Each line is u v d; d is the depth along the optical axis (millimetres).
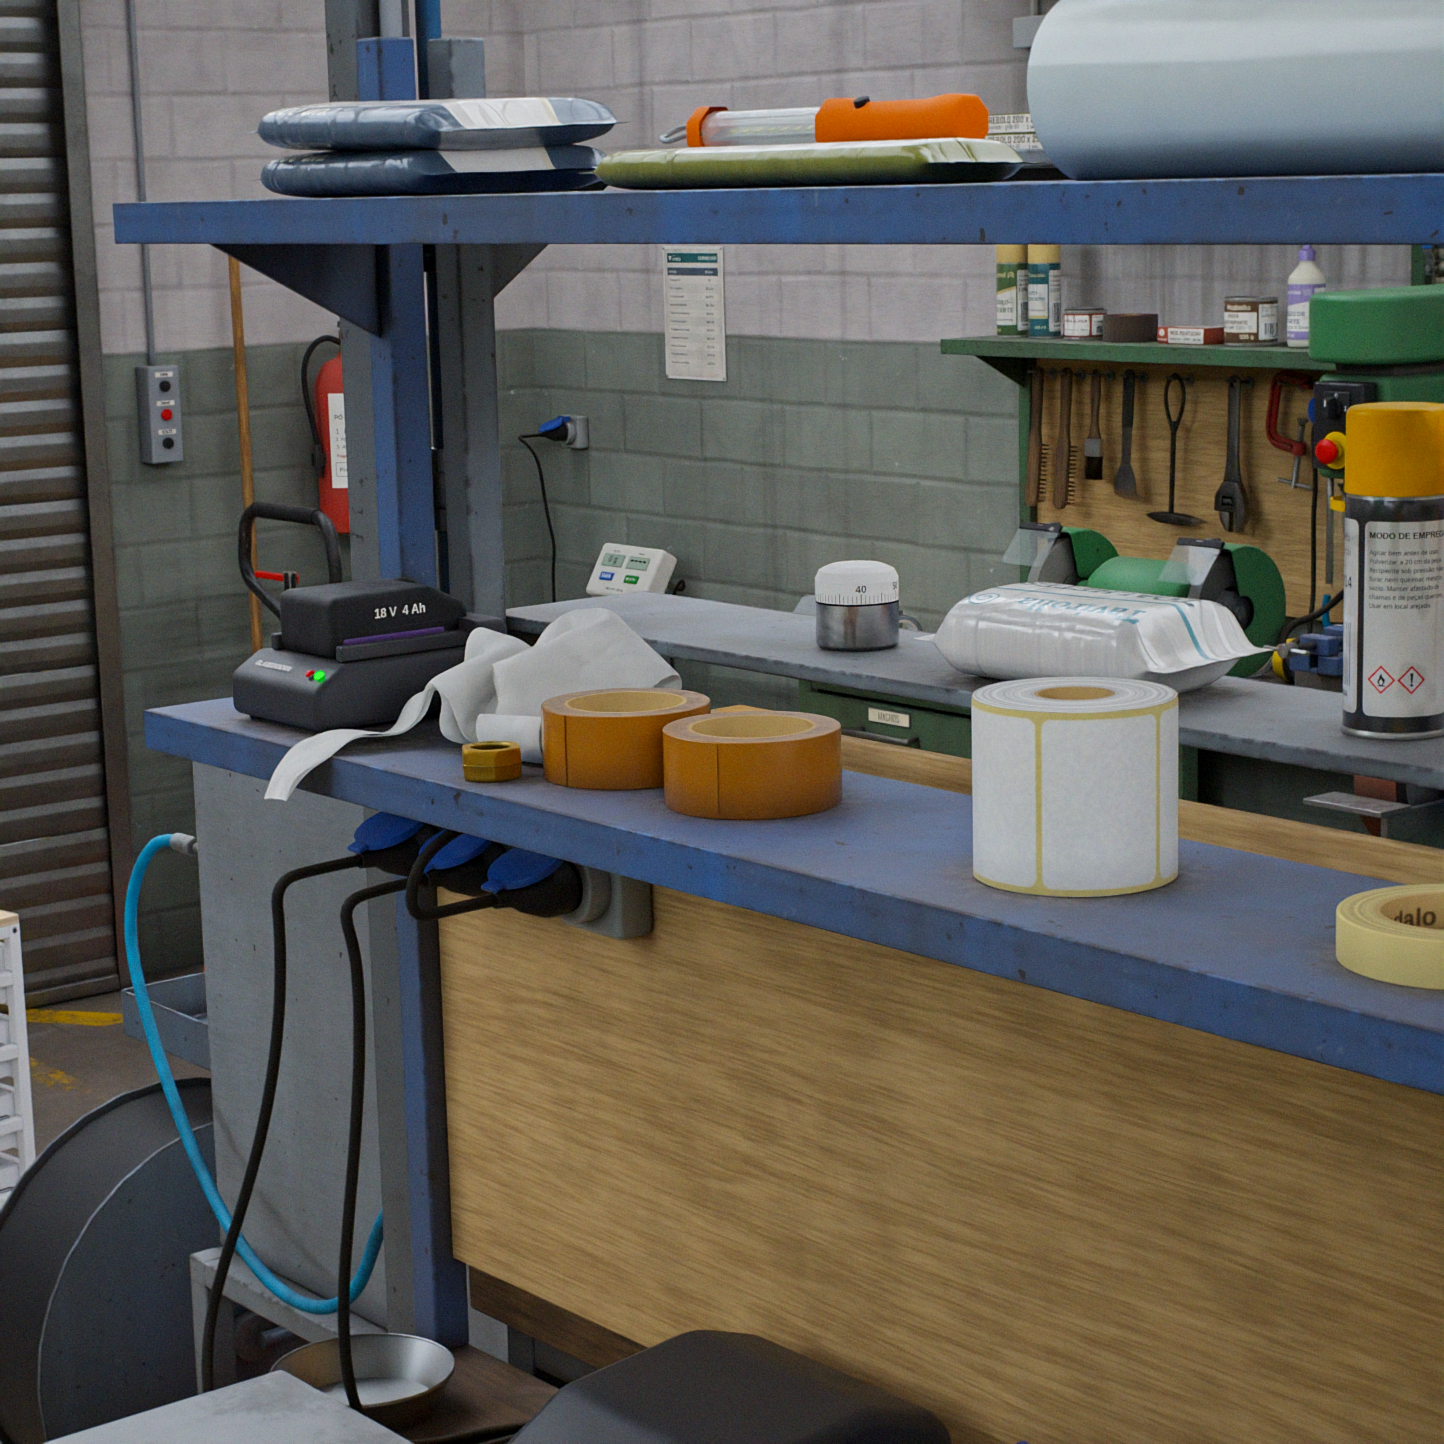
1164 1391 1842
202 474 6930
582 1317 2417
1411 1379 1687
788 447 6773
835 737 1844
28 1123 4689
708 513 7030
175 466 6883
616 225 1730
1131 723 1592
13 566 6598
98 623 6714
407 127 1928
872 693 5645
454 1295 2478
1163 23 1504
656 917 2187
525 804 1883
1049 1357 1920
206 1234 3666
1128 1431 1872
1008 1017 1907
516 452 7487
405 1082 2456
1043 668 1989
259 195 6935
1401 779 1739
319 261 2291
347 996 3109
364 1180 3132
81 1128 3752
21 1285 3618
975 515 6327
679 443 7081
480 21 7261
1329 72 1416
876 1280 2045
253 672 2189
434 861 2202
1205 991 1448
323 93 7009
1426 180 1284
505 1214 2400
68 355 6628
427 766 2013
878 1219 2035
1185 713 1915
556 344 7410
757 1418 1917
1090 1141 1864
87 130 6548
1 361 6530
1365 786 4304
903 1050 1991
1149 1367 1850
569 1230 2331
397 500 2349
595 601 2496
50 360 6605
